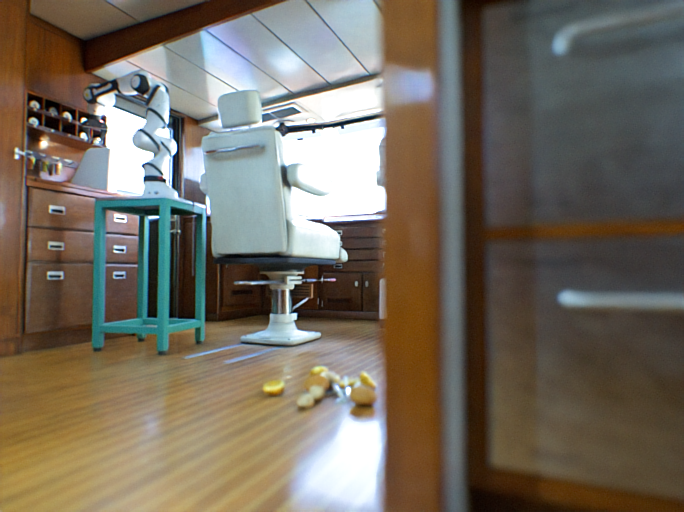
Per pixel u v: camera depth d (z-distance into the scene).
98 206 2.345
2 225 2.161
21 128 2.247
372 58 3.154
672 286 0.582
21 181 2.243
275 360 2.090
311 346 2.488
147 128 2.424
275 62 3.145
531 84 0.663
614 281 0.609
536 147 0.657
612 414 0.604
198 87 3.460
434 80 0.515
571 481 0.624
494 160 0.681
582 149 0.631
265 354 2.243
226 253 2.482
